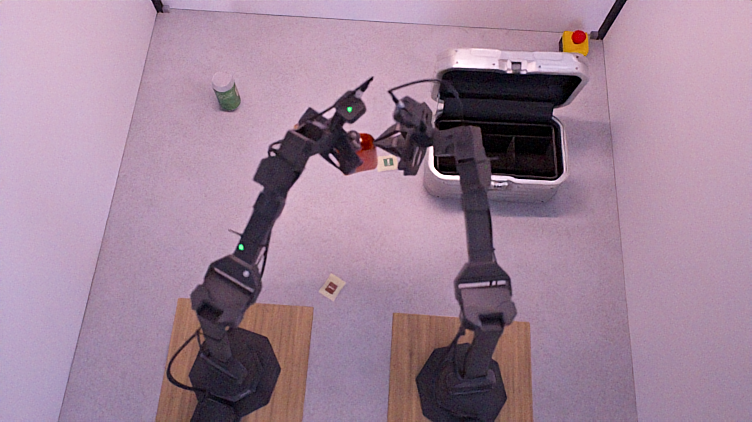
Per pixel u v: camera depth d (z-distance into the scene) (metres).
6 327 1.174
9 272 1.172
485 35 1.805
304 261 1.542
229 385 1.341
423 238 1.568
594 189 1.623
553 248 1.561
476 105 1.546
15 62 1.147
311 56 1.772
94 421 1.397
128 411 1.406
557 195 1.616
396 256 1.549
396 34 1.803
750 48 1.070
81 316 1.474
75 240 1.419
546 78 1.486
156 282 1.519
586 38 1.738
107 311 1.491
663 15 1.416
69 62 1.340
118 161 1.623
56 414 1.388
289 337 1.462
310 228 1.575
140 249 1.550
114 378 1.433
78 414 1.403
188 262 1.539
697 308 1.184
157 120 1.689
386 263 1.542
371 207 1.599
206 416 1.344
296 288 1.516
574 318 1.495
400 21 1.813
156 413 1.397
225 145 1.662
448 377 1.278
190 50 1.776
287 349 1.452
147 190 1.611
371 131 1.682
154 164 1.639
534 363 1.454
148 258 1.542
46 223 1.290
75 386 1.425
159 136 1.670
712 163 1.165
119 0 1.567
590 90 1.737
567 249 1.561
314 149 1.048
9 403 1.202
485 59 1.367
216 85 1.587
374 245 1.560
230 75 1.600
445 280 1.527
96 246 1.528
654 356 1.347
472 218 1.091
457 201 1.607
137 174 1.628
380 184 1.623
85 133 1.433
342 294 1.512
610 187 1.626
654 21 1.461
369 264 1.541
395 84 1.739
